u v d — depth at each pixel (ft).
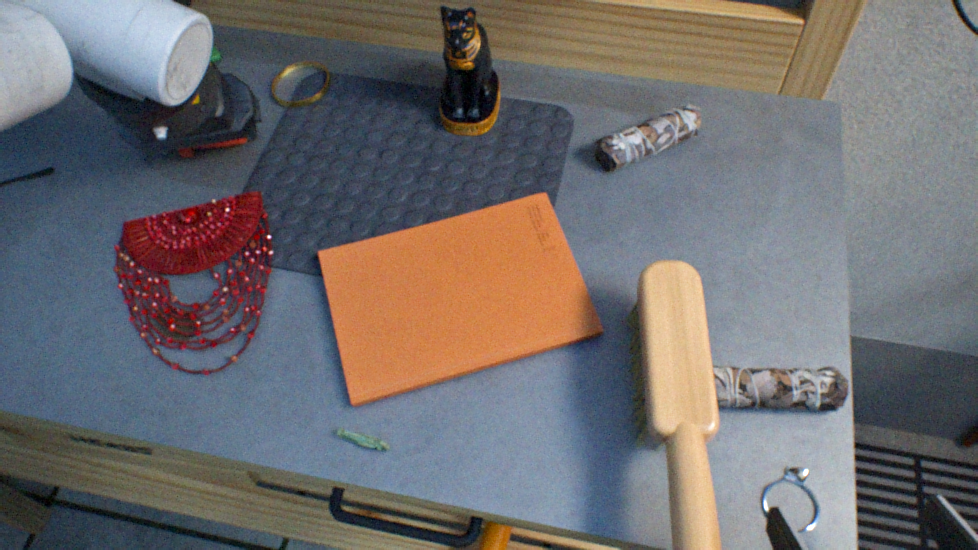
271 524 3.832
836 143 2.486
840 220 2.321
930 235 3.283
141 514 4.615
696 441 1.717
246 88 2.299
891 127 2.855
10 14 1.387
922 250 3.371
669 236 2.310
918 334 3.892
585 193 2.408
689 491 1.643
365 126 2.578
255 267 2.271
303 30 2.834
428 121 2.581
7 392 2.101
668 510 1.872
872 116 2.832
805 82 2.553
